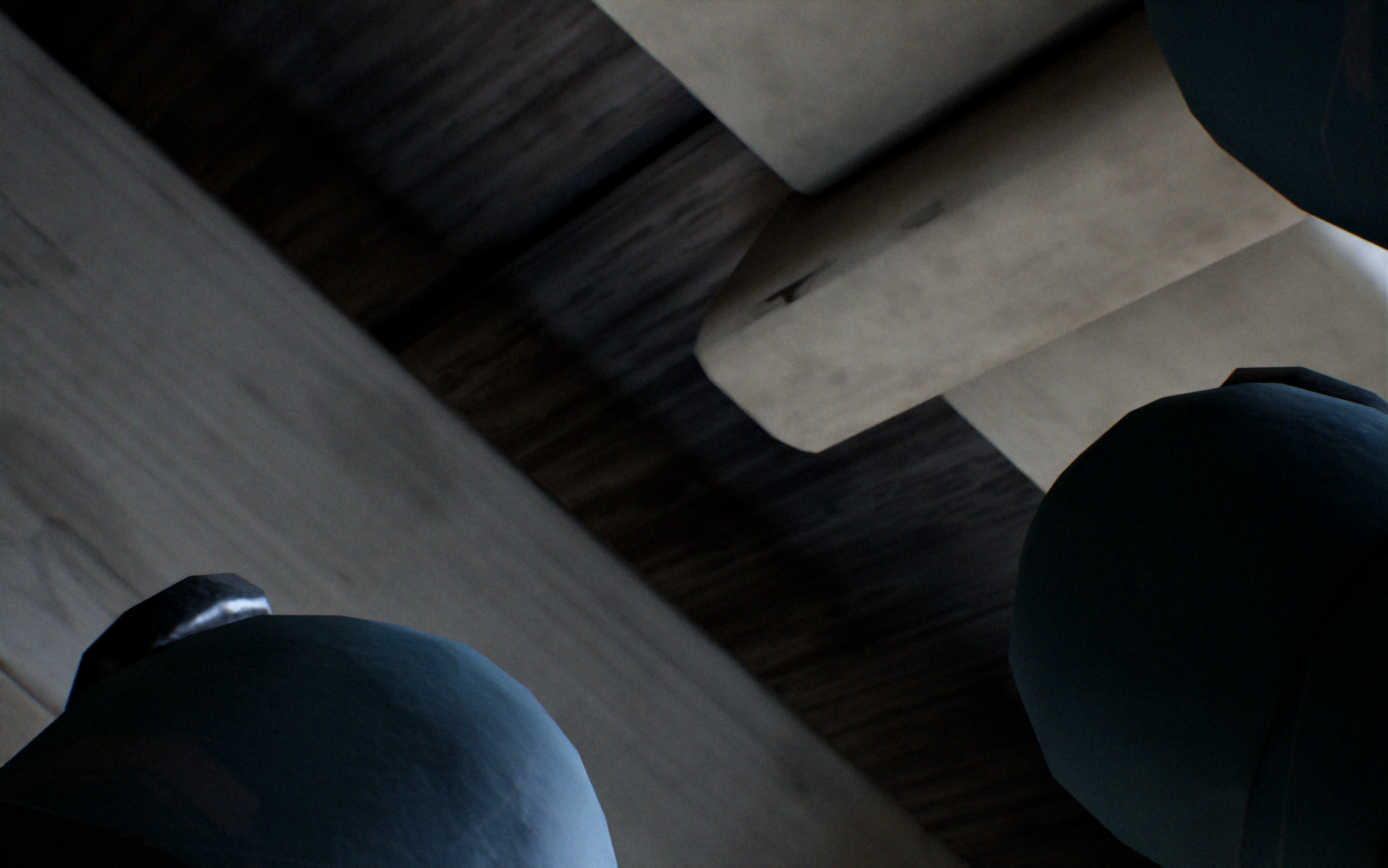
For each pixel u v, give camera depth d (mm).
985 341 343
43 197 397
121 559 391
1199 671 98
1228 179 302
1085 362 358
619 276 438
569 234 437
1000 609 450
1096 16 320
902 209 340
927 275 339
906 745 495
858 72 346
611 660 417
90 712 102
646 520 485
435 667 102
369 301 478
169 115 469
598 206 430
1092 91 311
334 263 475
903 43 339
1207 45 90
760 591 483
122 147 403
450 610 409
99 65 469
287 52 438
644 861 413
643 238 428
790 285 360
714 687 423
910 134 351
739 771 422
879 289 346
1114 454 102
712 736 421
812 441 379
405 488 410
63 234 397
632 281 437
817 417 372
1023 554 106
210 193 407
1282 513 98
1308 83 88
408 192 448
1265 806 97
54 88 401
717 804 419
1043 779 479
